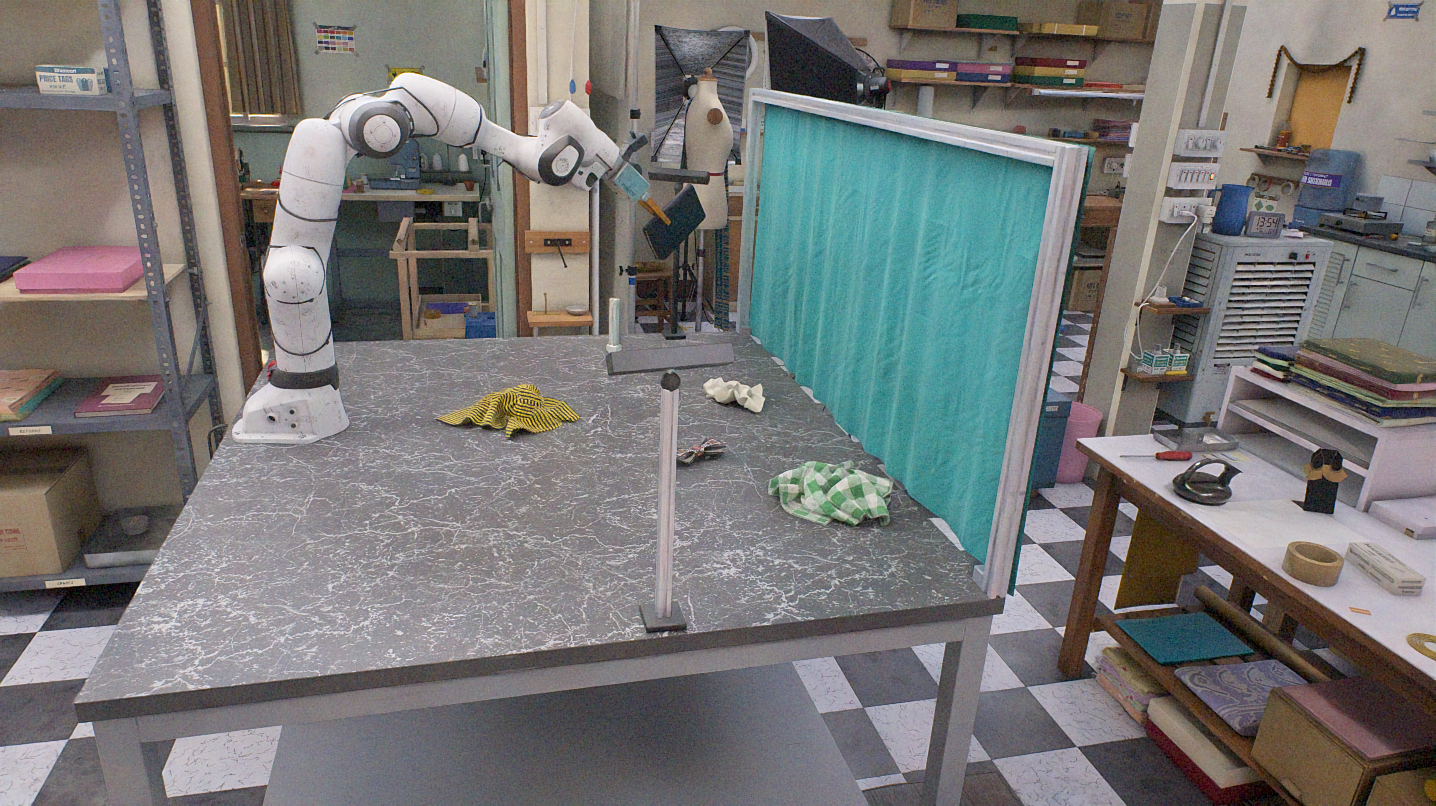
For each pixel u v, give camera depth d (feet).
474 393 7.252
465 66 18.792
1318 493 7.135
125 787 4.004
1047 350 4.377
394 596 4.602
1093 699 8.643
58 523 8.945
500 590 4.697
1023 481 4.618
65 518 9.097
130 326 9.474
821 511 5.559
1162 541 8.833
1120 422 12.871
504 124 10.136
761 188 8.567
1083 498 12.643
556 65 9.560
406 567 4.855
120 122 7.690
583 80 9.674
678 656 4.502
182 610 4.408
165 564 4.771
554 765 6.461
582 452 6.314
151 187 9.074
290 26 17.557
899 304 6.023
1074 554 11.186
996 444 4.961
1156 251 12.020
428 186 18.840
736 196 19.609
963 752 5.240
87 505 9.606
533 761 6.487
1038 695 8.658
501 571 4.864
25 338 9.282
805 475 5.857
